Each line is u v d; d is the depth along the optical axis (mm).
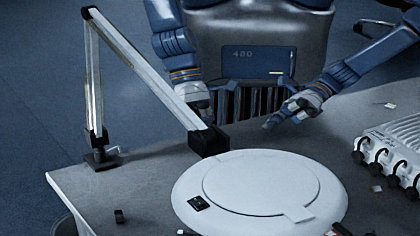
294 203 839
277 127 1620
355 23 3755
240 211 834
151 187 1456
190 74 1330
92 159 1525
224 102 1986
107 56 3596
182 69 1331
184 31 1312
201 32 1763
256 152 940
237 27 1734
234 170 893
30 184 2737
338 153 1529
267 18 1724
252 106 1985
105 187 1462
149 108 3157
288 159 913
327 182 883
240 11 1738
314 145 1557
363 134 1460
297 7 1725
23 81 3417
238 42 1762
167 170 1501
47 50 3688
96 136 1442
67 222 2177
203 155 950
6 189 2717
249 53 1786
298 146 1556
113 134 2997
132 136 2979
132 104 3191
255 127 1623
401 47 1509
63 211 2597
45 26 3951
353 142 1562
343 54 3538
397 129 1444
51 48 3706
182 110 979
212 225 833
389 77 3331
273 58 1794
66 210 2601
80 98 3255
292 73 1833
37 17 4067
